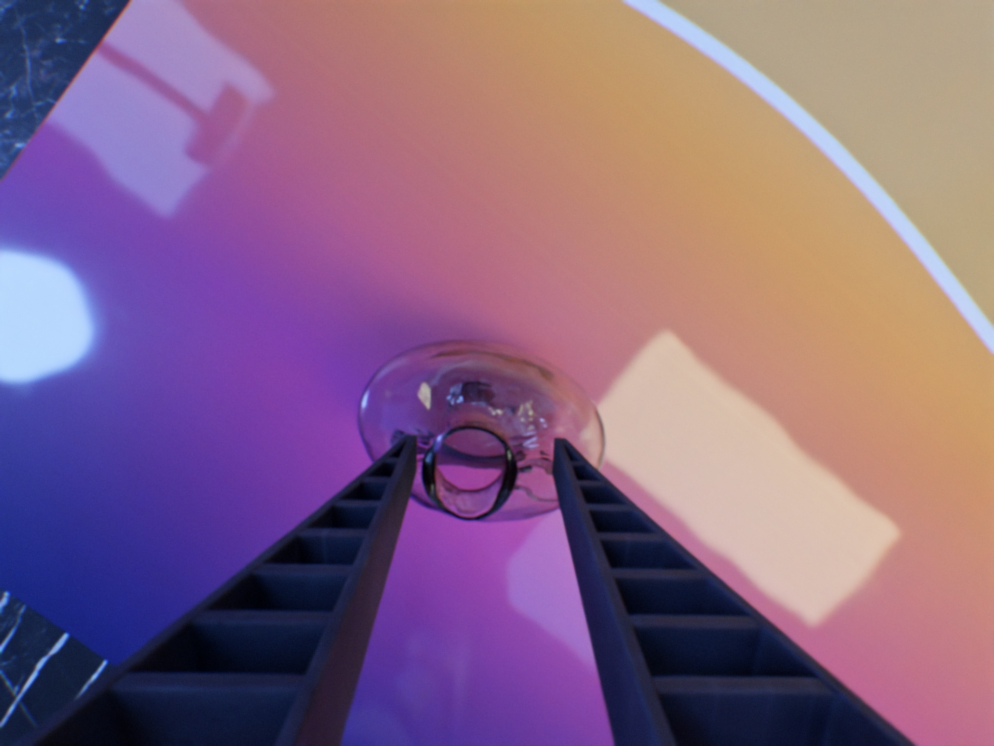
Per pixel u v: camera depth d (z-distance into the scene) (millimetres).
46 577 272
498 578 279
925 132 263
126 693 74
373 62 253
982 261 270
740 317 269
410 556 277
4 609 274
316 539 114
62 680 279
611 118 258
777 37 257
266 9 249
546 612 282
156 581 274
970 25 259
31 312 260
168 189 256
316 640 89
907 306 271
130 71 250
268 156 256
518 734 288
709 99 259
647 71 257
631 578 103
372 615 111
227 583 97
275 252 260
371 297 263
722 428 275
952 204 267
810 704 78
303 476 271
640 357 270
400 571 277
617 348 269
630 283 266
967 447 279
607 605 96
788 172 263
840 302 270
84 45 249
